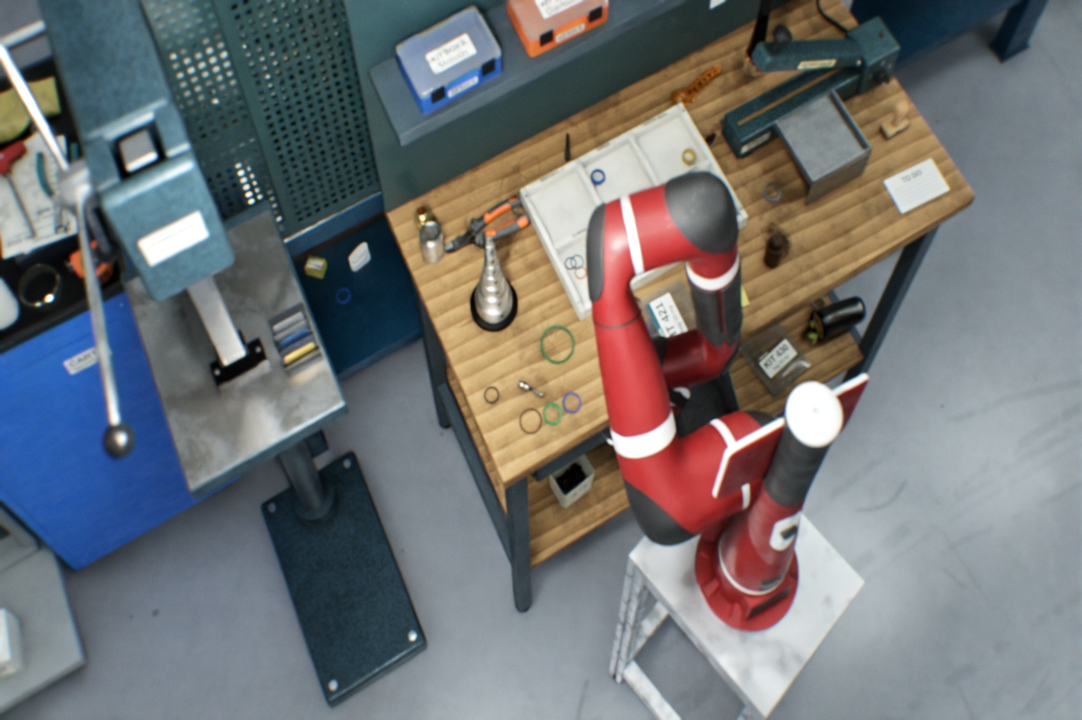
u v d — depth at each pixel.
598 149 2.335
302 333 1.771
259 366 1.765
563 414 2.124
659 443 1.717
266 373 1.772
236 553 2.941
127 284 1.834
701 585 2.074
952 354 3.204
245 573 2.920
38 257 2.125
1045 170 3.466
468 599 2.899
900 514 3.007
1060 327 3.244
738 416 1.821
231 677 2.812
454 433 3.087
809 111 2.342
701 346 1.947
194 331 1.801
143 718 2.769
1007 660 2.852
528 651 2.847
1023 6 3.460
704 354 1.944
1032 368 3.189
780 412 3.124
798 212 2.315
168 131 1.320
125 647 2.839
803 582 2.089
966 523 2.999
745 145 2.330
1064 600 2.917
